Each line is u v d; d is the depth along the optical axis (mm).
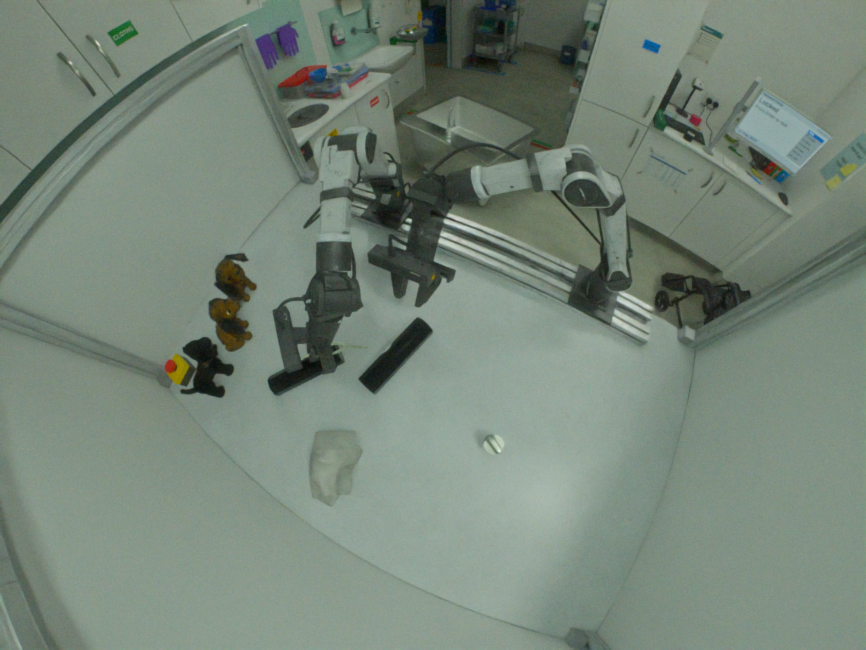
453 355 703
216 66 457
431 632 345
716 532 322
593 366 676
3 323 231
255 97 615
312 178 935
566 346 700
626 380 657
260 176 800
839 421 194
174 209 571
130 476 281
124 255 480
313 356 575
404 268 493
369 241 838
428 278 484
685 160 1242
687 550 359
